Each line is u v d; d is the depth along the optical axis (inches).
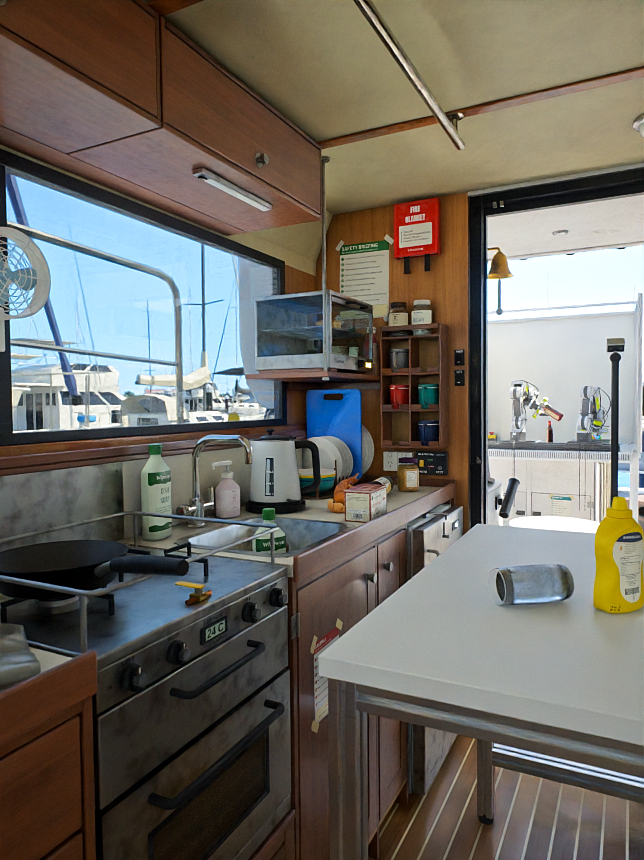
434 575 49.30
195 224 71.26
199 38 49.74
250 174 56.92
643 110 62.96
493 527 67.76
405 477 84.27
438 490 81.34
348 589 56.71
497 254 90.06
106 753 30.75
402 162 75.95
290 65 53.86
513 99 59.77
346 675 33.21
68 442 54.77
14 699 25.43
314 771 50.85
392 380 92.84
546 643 35.26
